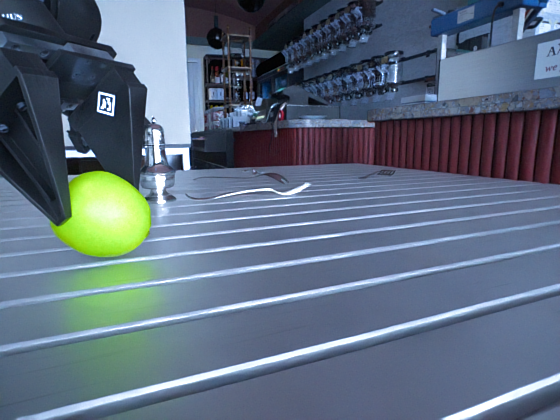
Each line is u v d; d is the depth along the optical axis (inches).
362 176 34.52
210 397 5.16
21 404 5.04
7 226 15.62
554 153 31.95
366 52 155.90
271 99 103.75
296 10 200.21
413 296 8.42
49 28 9.95
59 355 6.18
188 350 6.33
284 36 242.01
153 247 12.42
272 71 234.54
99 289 9.02
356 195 23.23
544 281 9.18
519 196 22.31
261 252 11.81
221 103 273.43
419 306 7.91
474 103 37.37
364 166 46.42
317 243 12.76
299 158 84.83
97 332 7.04
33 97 8.27
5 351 6.48
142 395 5.33
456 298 8.28
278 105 97.19
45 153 8.76
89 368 5.83
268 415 4.82
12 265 10.69
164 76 68.83
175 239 13.40
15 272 10.17
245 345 6.48
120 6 64.26
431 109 42.85
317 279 9.51
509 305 8.32
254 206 19.79
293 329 7.02
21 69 8.00
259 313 7.68
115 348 6.39
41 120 8.53
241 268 10.42
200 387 5.67
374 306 7.94
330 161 86.62
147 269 10.31
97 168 235.27
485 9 47.39
